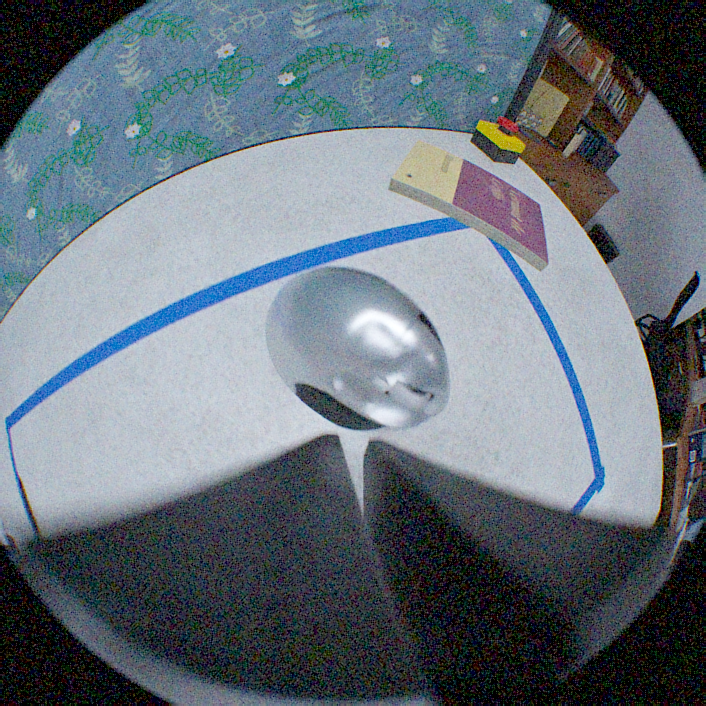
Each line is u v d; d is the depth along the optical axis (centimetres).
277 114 23.4
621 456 18.0
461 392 18.9
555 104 48.8
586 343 22.1
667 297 75.9
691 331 53.4
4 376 12.2
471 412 18.5
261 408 17.2
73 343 16.5
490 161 31.9
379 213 23.8
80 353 16.3
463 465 17.1
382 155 27.8
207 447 15.9
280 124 25.1
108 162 15.7
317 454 5.3
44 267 18.5
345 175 25.5
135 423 15.5
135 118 13.2
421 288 21.4
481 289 22.2
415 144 27.2
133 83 8.6
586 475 17.1
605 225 116.2
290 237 21.9
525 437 18.1
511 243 23.6
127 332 17.6
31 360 14.6
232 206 22.7
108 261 19.7
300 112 24.4
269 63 15.5
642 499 15.6
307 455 5.1
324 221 22.8
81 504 11.6
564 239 27.9
